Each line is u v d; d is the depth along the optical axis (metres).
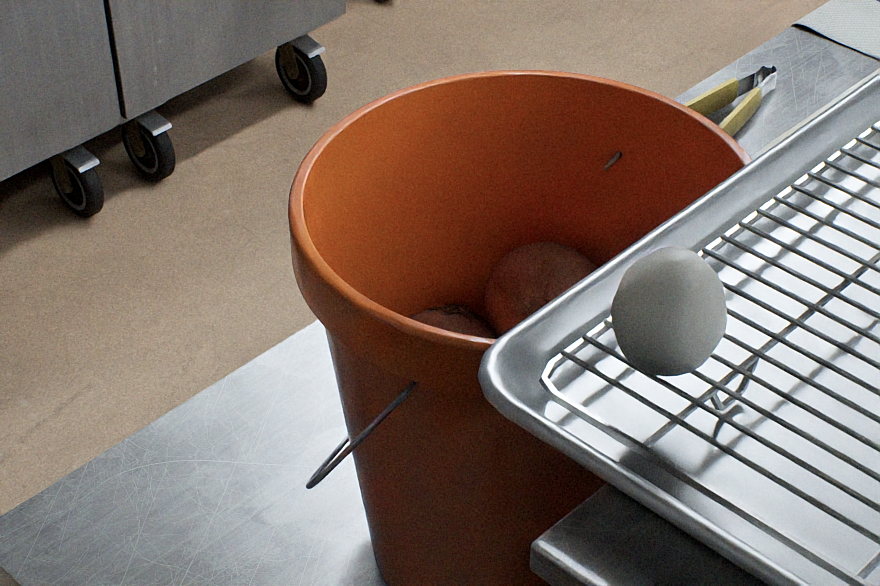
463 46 3.313
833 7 1.593
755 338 0.662
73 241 2.812
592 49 3.300
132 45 2.716
